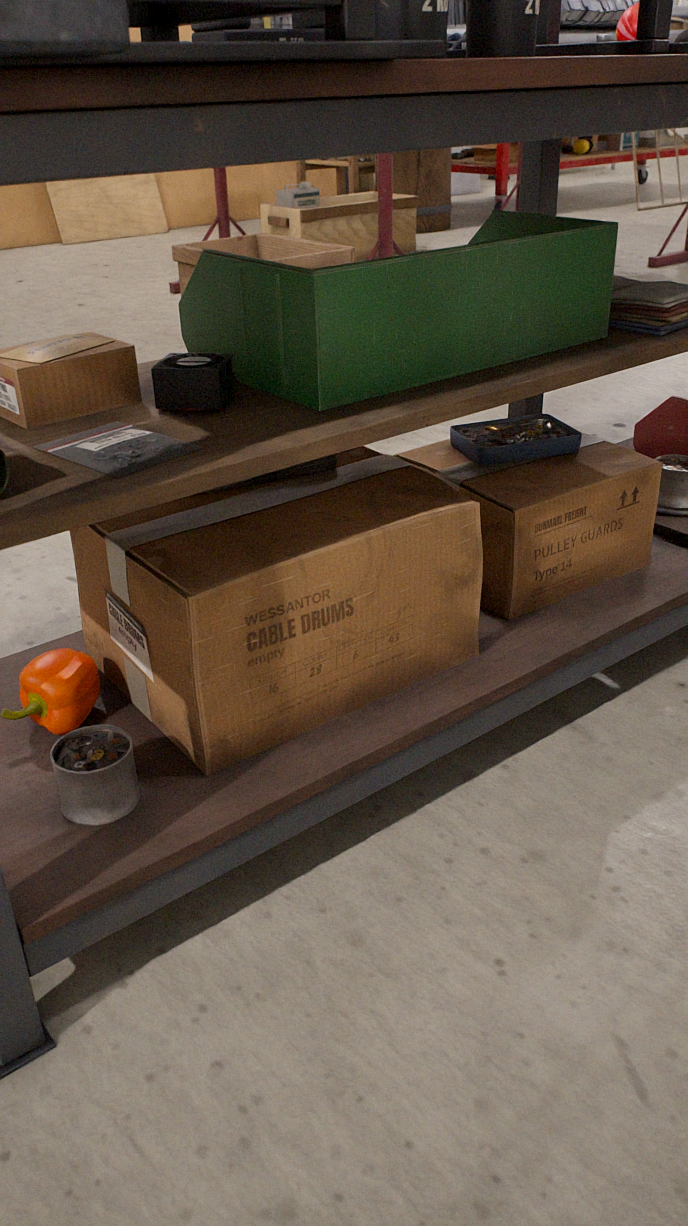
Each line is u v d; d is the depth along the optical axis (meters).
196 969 0.922
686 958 0.918
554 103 0.835
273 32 0.983
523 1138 0.768
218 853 0.907
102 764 0.890
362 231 4.399
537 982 0.898
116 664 1.078
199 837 0.882
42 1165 0.759
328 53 0.614
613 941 0.938
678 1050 0.833
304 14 1.038
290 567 0.927
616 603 1.248
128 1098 0.807
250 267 0.939
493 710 1.100
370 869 1.032
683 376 2.640
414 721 1.032
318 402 0.920
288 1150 0.764
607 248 1.093
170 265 4.449
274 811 0.929
